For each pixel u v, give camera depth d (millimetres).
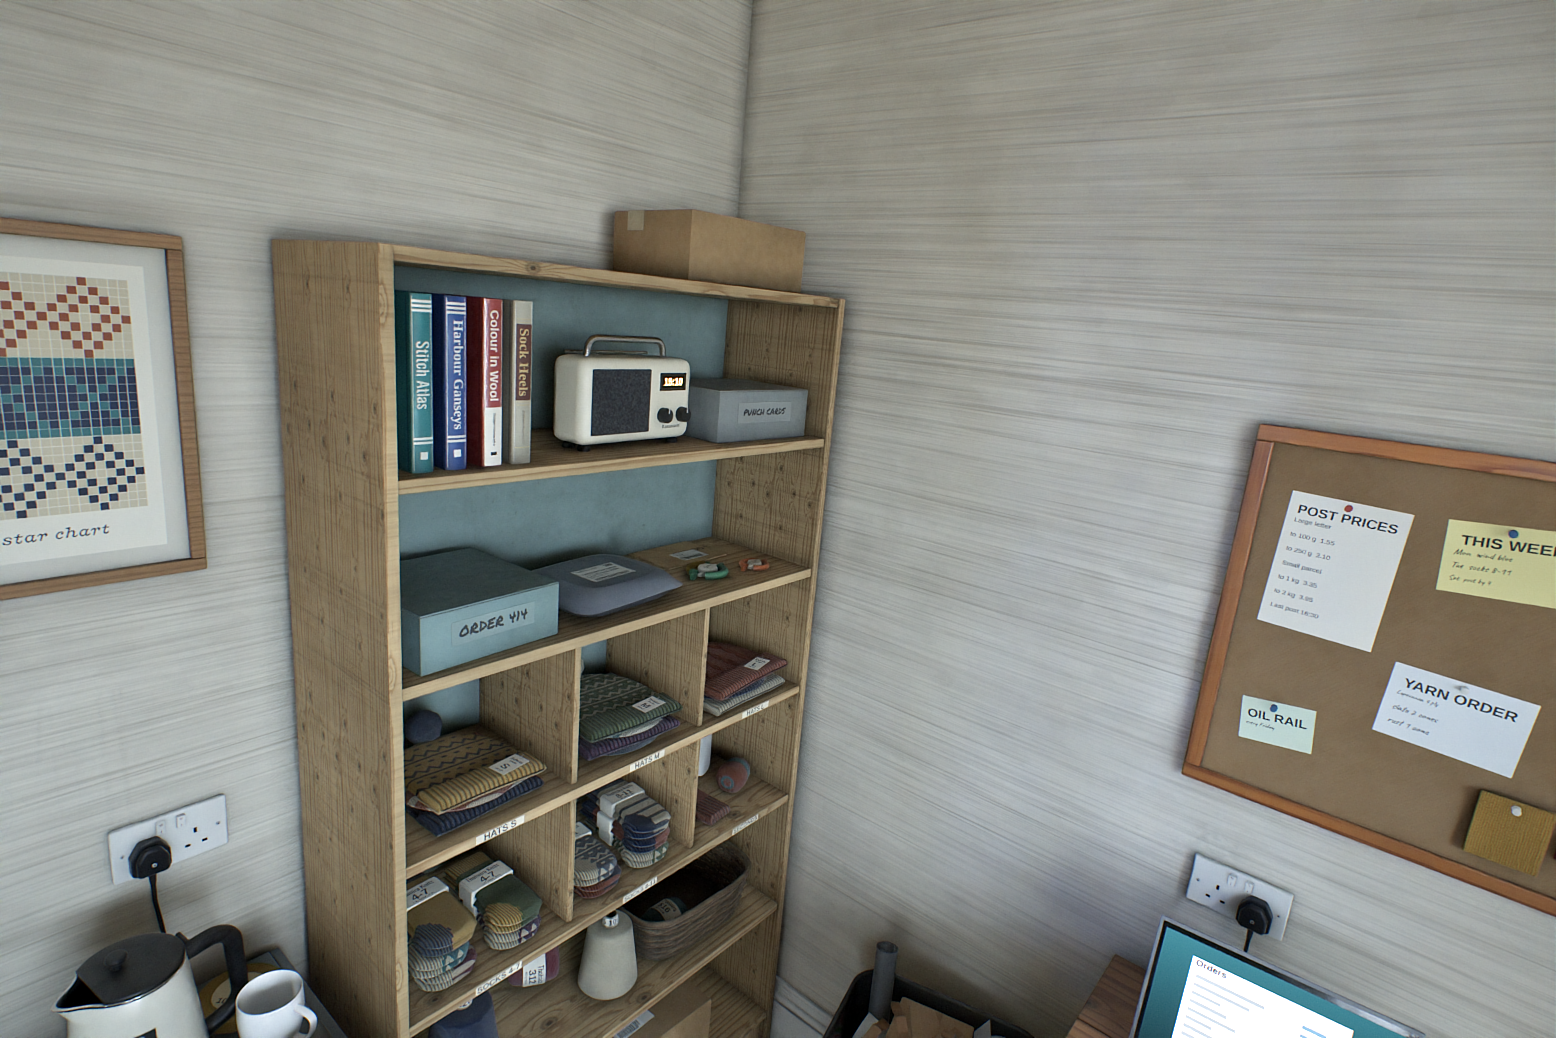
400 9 1252
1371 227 1160
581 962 1706
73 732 1130
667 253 1463
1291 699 1286
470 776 1319
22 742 1089
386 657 1095
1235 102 1245
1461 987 1205
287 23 1145
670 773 1733
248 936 1376
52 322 1014
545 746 1463
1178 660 1398
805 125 1740
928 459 1654
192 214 1108
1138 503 1407
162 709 1207
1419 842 1204
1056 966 1615
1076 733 1529
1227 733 1351
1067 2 1379
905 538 1711
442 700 1529
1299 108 1196
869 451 1741
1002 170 1485
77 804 1151
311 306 1106
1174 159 1307
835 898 1960
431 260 1028
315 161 1207
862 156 1663
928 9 1535
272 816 1364
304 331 1130
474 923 1347
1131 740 1466
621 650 1786
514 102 1422
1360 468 1193
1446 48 1087
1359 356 1188
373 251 980
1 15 934
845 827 1913
